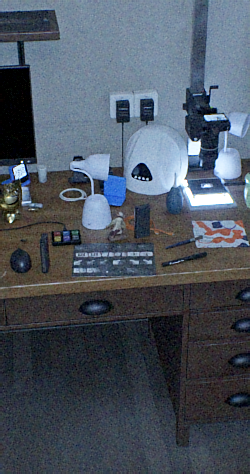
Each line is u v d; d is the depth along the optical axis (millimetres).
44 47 2479
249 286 2211
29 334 3054
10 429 2606
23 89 2274
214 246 2221
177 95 2626
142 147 2478
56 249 2219
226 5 2484
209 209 2415
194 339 2290
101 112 2623
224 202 2438
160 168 2470
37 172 2666
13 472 2445
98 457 2493
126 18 2464
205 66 2584
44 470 2449
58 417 2652
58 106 2591
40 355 2940
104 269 2123
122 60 2535
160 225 2333
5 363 2903
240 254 2184
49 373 2850
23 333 3060
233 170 2586
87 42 2489
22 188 2528
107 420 2636
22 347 2984
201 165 2446
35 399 2730
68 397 2737
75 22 2450
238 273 2129
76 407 2693
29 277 2093
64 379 2820
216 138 2383
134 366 2878
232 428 2598
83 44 2490
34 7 2409
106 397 2735
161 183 2489
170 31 2505
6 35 2189
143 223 2246
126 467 2456
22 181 2572
